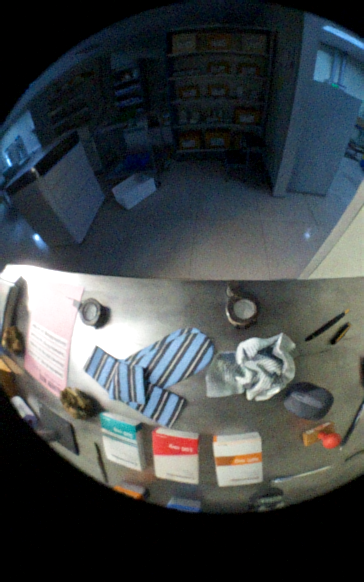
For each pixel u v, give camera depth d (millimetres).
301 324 311
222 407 227
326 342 287
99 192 1670
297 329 306
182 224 1590
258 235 1540
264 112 1666
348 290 348
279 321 315
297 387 231
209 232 1544
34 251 1385
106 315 305
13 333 186
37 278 331
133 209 1710
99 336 279
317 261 944
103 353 255
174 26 1157
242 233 1546
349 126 1114
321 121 1154
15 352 168
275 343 273
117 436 147
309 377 252
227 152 1943
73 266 1310
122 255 1395
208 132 1982
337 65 1739
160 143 2734
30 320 258
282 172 1575
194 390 243
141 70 2054
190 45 872
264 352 262
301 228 1608
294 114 1056
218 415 218
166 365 260
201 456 163
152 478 107
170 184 1943
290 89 951
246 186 1933
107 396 212
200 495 89
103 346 269
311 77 730
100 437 148
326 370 256
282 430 195
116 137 2250
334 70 1840
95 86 1187
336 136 1250
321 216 1722
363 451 106
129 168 1764
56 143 854
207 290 348
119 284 346
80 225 1392
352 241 633
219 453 154
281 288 353
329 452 141
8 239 1508
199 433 193
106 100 1024
